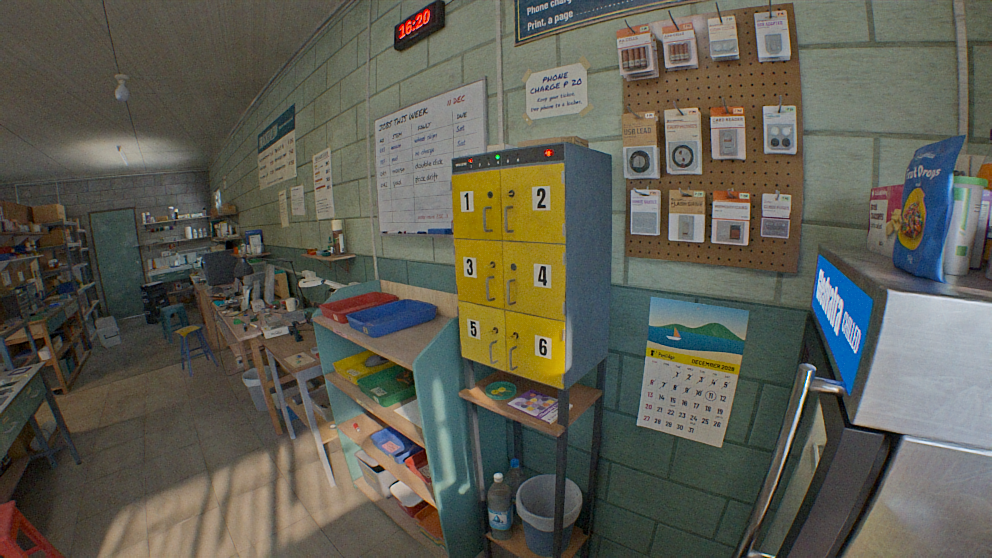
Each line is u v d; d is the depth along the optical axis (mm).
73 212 3678
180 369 2873
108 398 2147
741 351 793
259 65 2128
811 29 539
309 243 2284
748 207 685
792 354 715
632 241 905
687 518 954
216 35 1559
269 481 1625
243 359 2375
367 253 1771
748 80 642
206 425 2041
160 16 1197
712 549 910
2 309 1761
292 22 1668
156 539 1073
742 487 832
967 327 194
